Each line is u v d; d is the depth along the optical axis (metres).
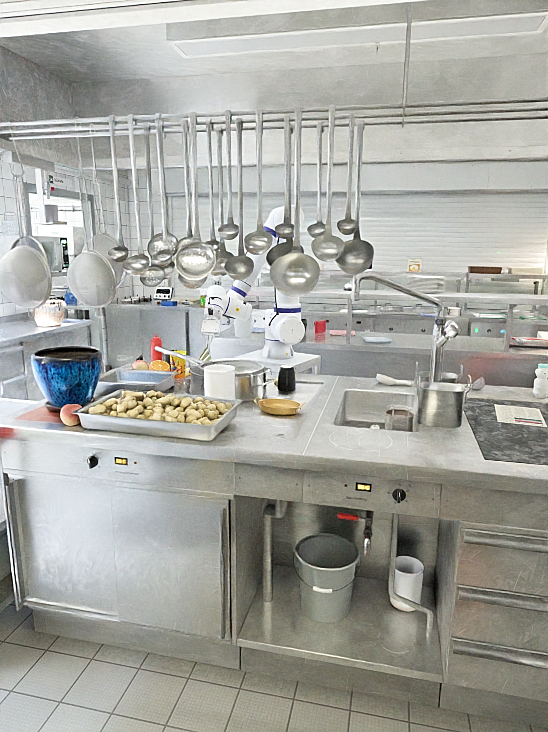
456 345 3.730
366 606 2.059
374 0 0.986
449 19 1.695
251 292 3.627
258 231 1.492
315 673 1.894
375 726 1.741
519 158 2.290
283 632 1.914
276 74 2.475
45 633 2.142
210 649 1.975
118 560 1.896
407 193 5.905
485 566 1.592
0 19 1.109
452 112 1.379
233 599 1.846
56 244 4.505
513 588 1.587
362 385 2.447
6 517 1.965
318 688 1.889
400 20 1.727
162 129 1.575
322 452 1.636
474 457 1.610
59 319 4.395
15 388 3.907
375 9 1.736
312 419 1.951
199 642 1.979
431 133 2.383
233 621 1.866
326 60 2.335
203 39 1.877
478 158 2.325
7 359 3.807
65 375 1.914
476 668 1.672
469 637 1.654
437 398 1.859
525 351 3.537
